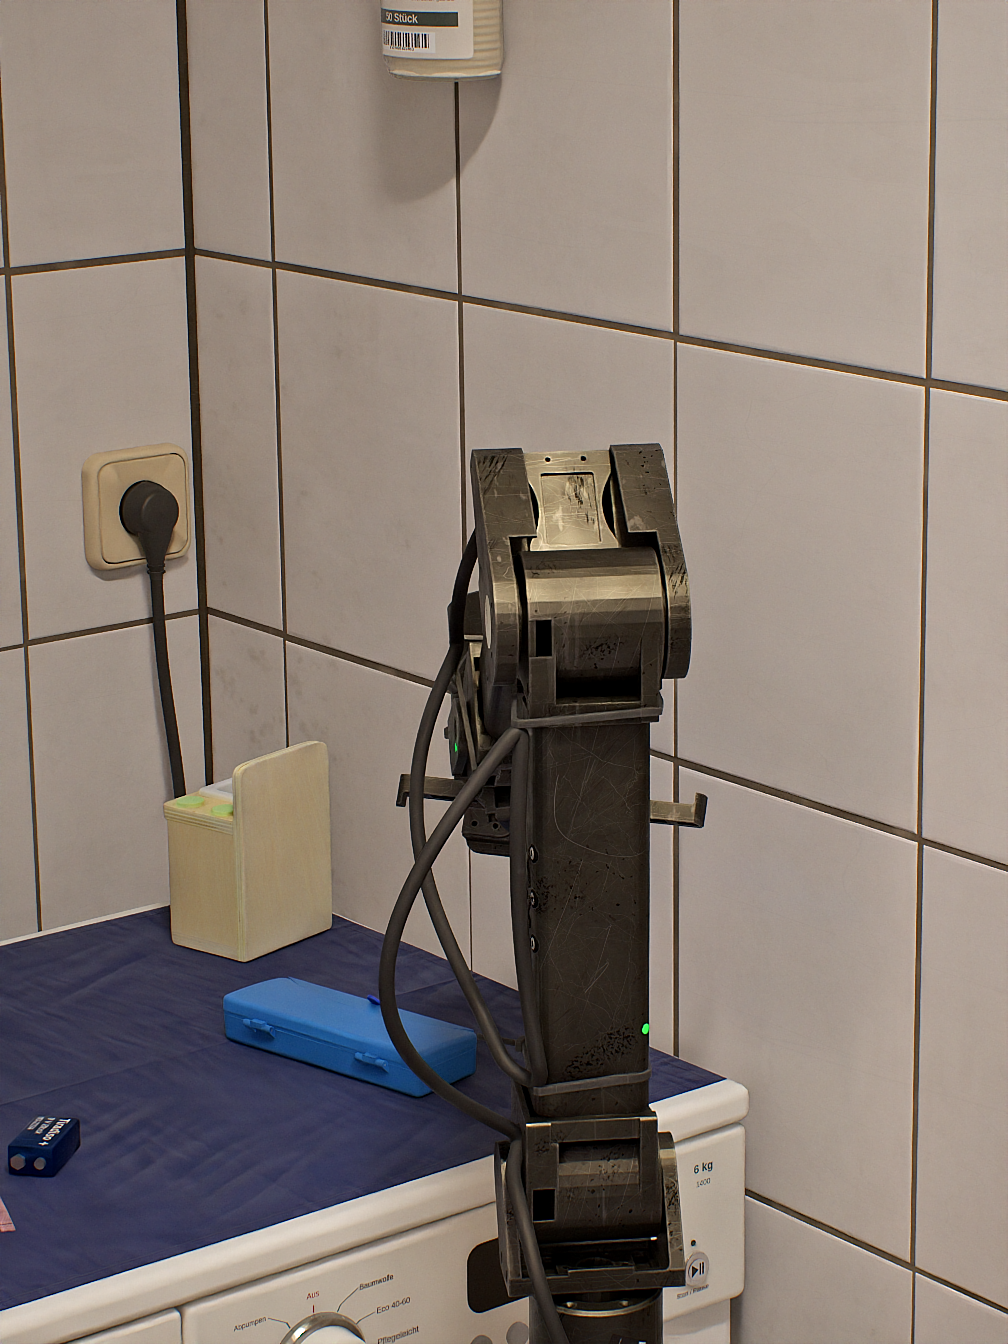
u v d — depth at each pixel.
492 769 1.468
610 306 2.012
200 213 2.338
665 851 2.056
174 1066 2.030
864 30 1.811
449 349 2.142
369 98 2.164
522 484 1.518
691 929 2.049
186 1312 1.773
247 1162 1.889
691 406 1.970
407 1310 1.862
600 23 1.977
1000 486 1.788
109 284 2.320
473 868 2.214
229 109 2.290
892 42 1.796
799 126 1.862
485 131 2.078
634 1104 1.541
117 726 2.391
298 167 2.238
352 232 2.203
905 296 1.820
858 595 1.886
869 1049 1.941
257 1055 2.046
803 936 1.970
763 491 1.933
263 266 2.291
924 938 1.890
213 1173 1.875
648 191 1.969
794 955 1.979
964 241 1.779
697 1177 1.982
